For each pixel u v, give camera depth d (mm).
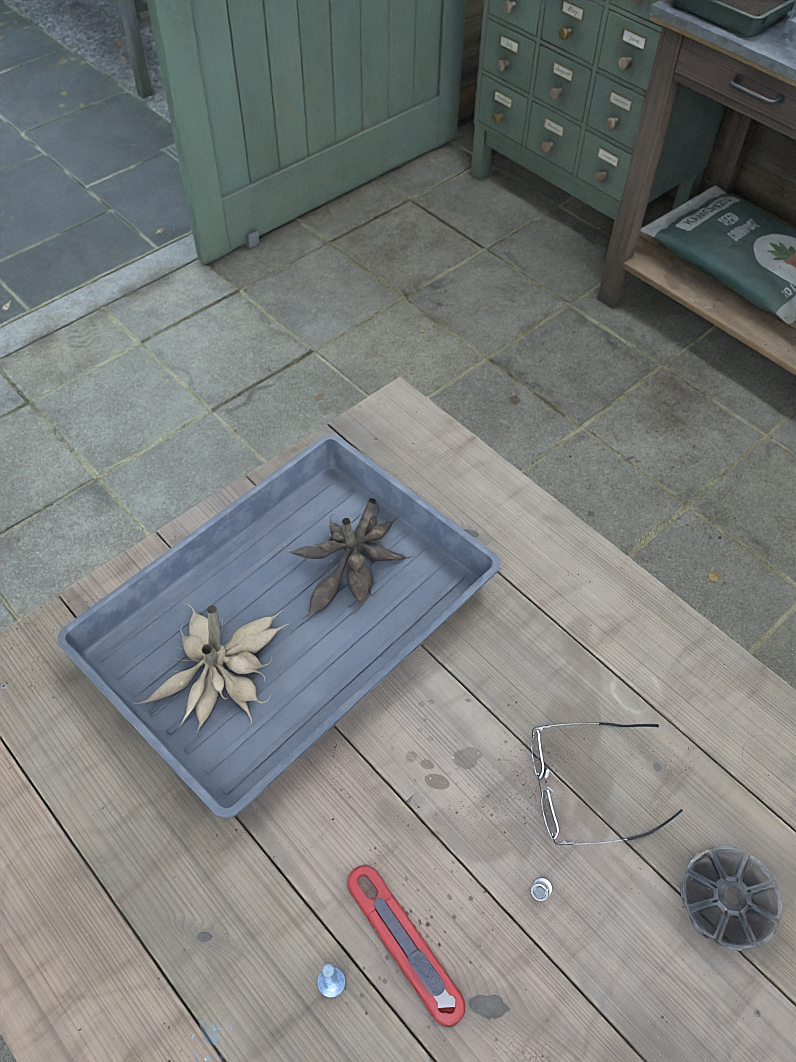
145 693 1072
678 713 1070
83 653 1097
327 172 2892
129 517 2220
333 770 1023
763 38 1945
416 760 1031
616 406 2468
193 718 1054
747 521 2244
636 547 2190
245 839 975
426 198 3023
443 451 1307
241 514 1194
